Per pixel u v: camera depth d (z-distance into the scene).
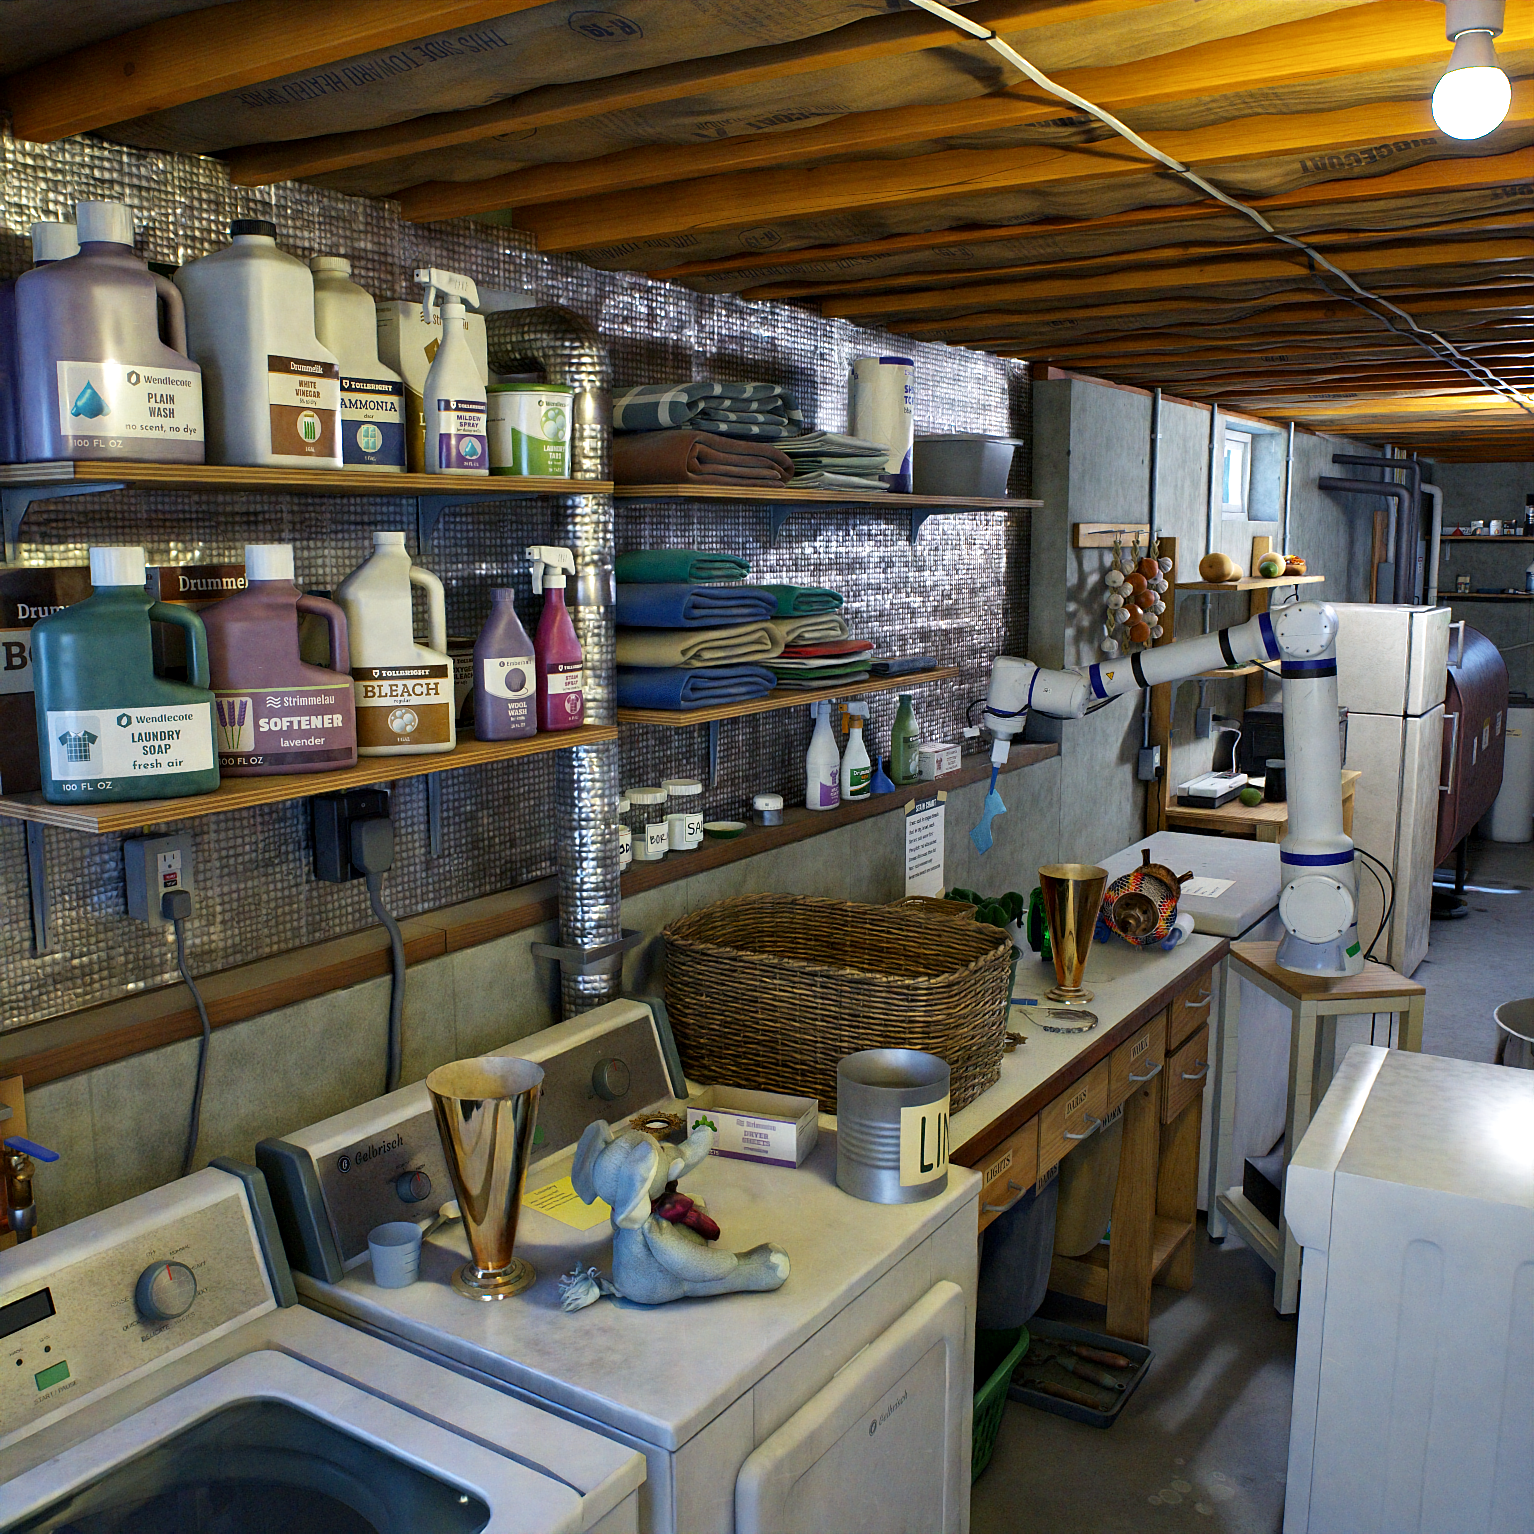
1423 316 3.186
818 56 1.449
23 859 1.789
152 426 1.591
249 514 2.022
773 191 2.190
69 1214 1.753
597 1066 2.224
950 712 3.896
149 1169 1.842
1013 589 4.170
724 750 3.038
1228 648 3.382
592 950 2.369
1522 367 4.333
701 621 2.458
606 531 2.314
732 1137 2.130
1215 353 3.938
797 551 3.203
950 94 1.598
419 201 2.175
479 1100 1.676
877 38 1.410
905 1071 2.116
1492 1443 2.109
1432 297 3.081
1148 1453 2.903
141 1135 1.829
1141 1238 3.230
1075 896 2.896
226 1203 1.694
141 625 1.609
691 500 2.701
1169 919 3.265
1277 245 2.384
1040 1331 3.337
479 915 2.351
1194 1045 3.323
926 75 1.550
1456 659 6.417
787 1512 1.643
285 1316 1.696
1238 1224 3.612
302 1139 1.832
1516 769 8.566
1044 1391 3.081
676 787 2.786
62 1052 1.743
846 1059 2.083
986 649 4.057
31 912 1.804
